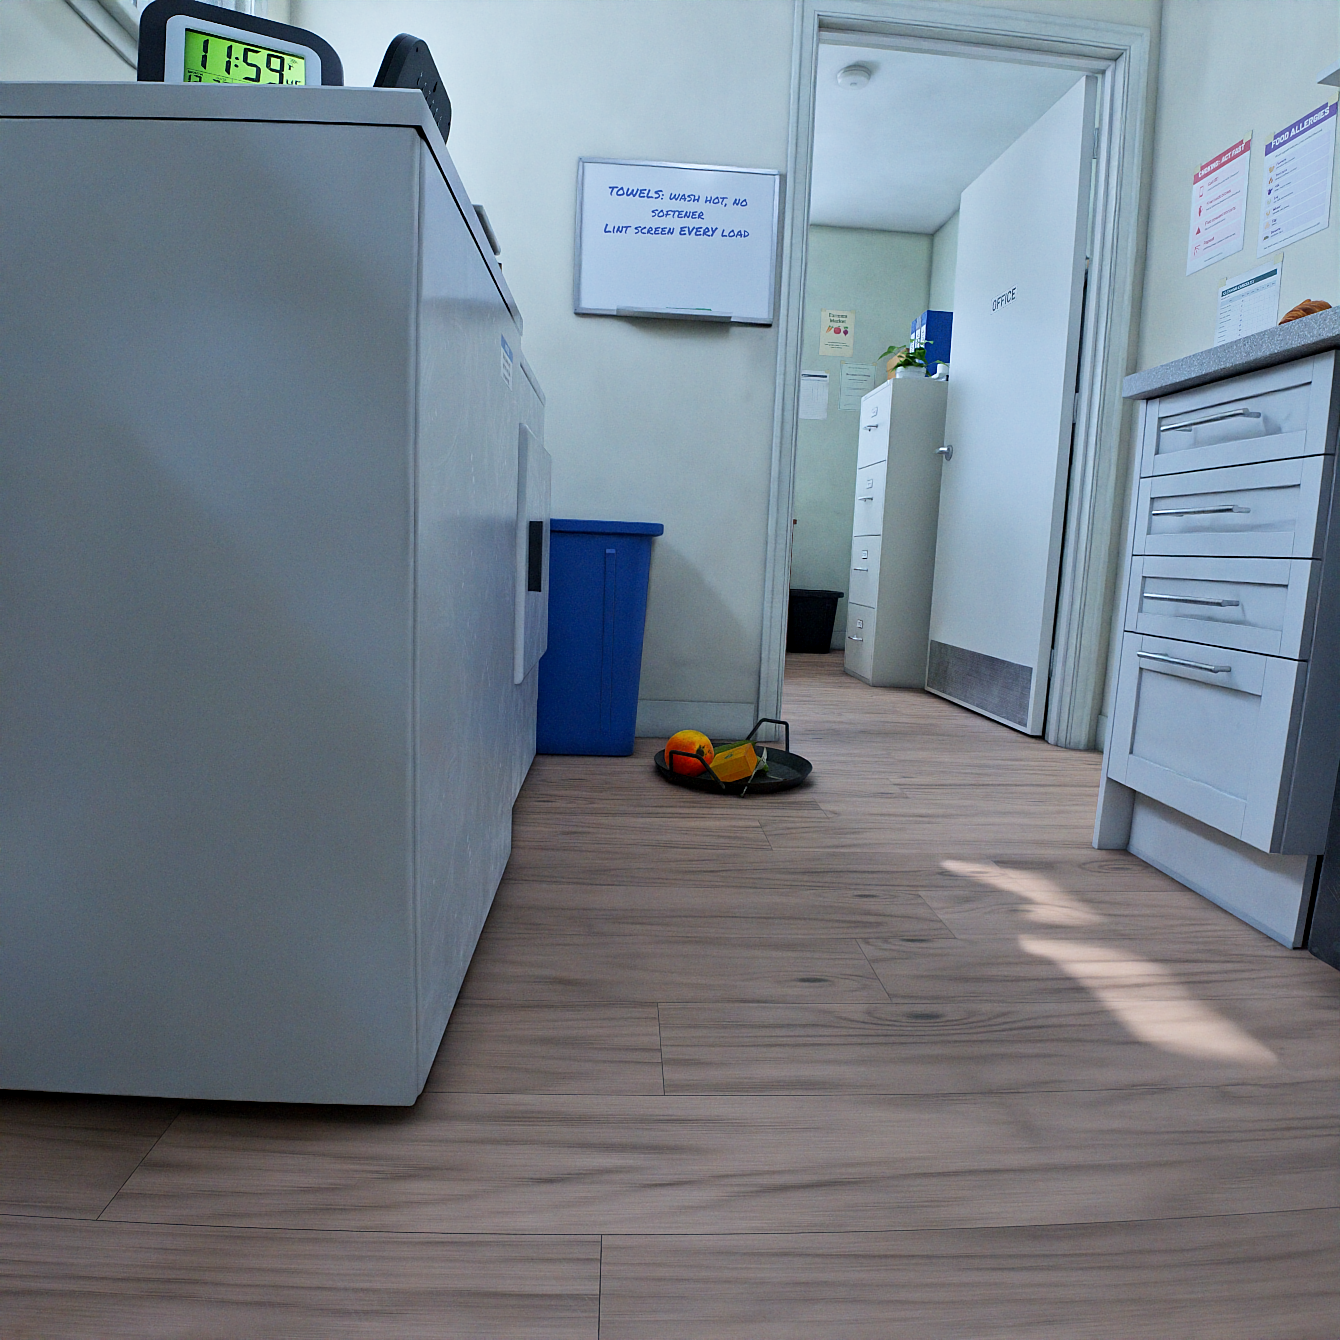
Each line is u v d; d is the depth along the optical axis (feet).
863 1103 2.746
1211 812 4.304
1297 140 5.845
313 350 2.207
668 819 5.654
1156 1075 2.929
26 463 2.206
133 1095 2.478
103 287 2.154
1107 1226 2.223
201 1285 1.917
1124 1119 2.684
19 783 2.325
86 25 4.405
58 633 2.274
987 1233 2.198
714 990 3.448
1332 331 3.433
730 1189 2.340
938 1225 2.224
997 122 11.379
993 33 7.389
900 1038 3.139
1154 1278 2.046
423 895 2.537
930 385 11.439
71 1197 2.148
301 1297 1.909
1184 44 7.126
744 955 3.765
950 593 10.889
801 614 15.657
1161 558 4.802
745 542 7.934
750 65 7.336
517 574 4.886
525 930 3.918
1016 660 9.119
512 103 7.279
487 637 3.610
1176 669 4.637
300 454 2.243
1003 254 9.579
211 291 2.172
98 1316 1.807
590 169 7.363
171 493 2.239
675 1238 2.156
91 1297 1.854
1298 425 3.813
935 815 5.978
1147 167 7.635
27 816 2.340
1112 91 7.657
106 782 2.338
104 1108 2.512
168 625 2.287
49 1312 1.802
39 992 2.415
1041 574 8.644
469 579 3.136
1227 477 4.261
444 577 2.695
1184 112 7.149
